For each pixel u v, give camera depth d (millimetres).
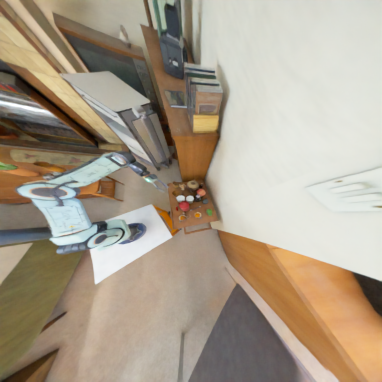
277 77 317
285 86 298
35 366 929
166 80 719
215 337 805
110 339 1001
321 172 238
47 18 1325
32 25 1199
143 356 990
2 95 1372
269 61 339
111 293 1077
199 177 1033
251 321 726
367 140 201
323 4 262
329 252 267
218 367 714
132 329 1020
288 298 529
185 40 917
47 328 967
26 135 1708
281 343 623
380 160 194
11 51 1222
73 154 1713
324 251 273
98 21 1326
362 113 206
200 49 748
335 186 221
